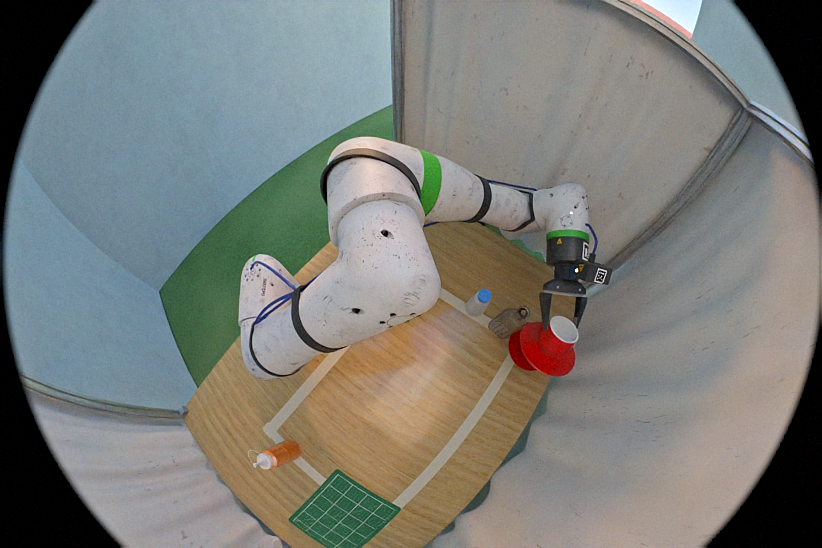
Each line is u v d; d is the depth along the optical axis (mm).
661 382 199
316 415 513
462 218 423
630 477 125
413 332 653
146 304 1046
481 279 745
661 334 253
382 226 224
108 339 444
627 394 261
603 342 449
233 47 928
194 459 311
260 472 386
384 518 353
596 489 164
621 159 377
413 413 533
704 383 105
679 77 136
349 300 216
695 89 122
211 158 1406
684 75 123
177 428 359
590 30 211
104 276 621
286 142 2037
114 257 810
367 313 215
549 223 448
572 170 502
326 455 453
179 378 906
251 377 547
